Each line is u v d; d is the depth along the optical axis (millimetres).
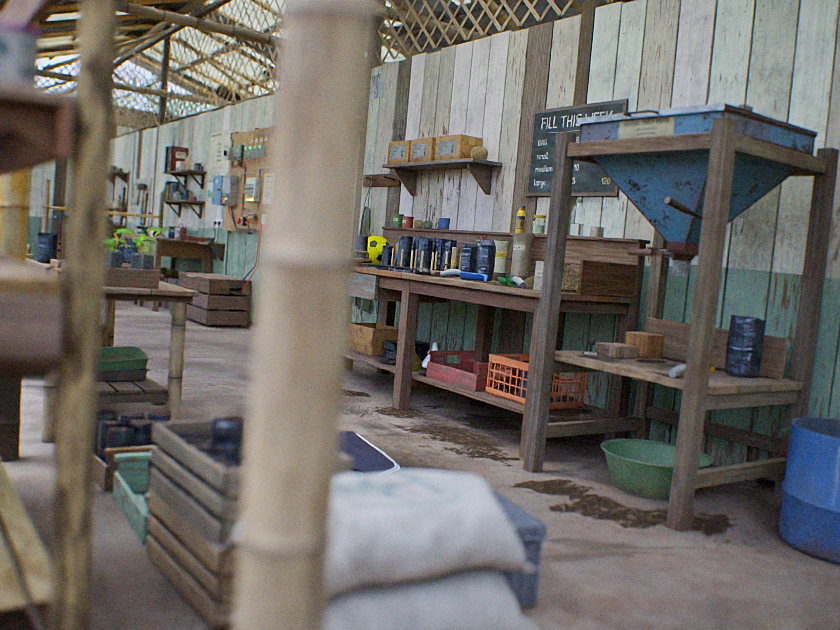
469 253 4259
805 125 3162
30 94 1156
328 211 832
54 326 1193
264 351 851
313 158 822
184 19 6504
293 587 863
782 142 2878
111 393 3190
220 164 8481
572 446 3833
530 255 4279
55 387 3067
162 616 1781
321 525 875
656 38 3788
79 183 1234
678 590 2185
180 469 1893
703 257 2638
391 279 4441
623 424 3596
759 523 2850
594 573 2263
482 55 4879
